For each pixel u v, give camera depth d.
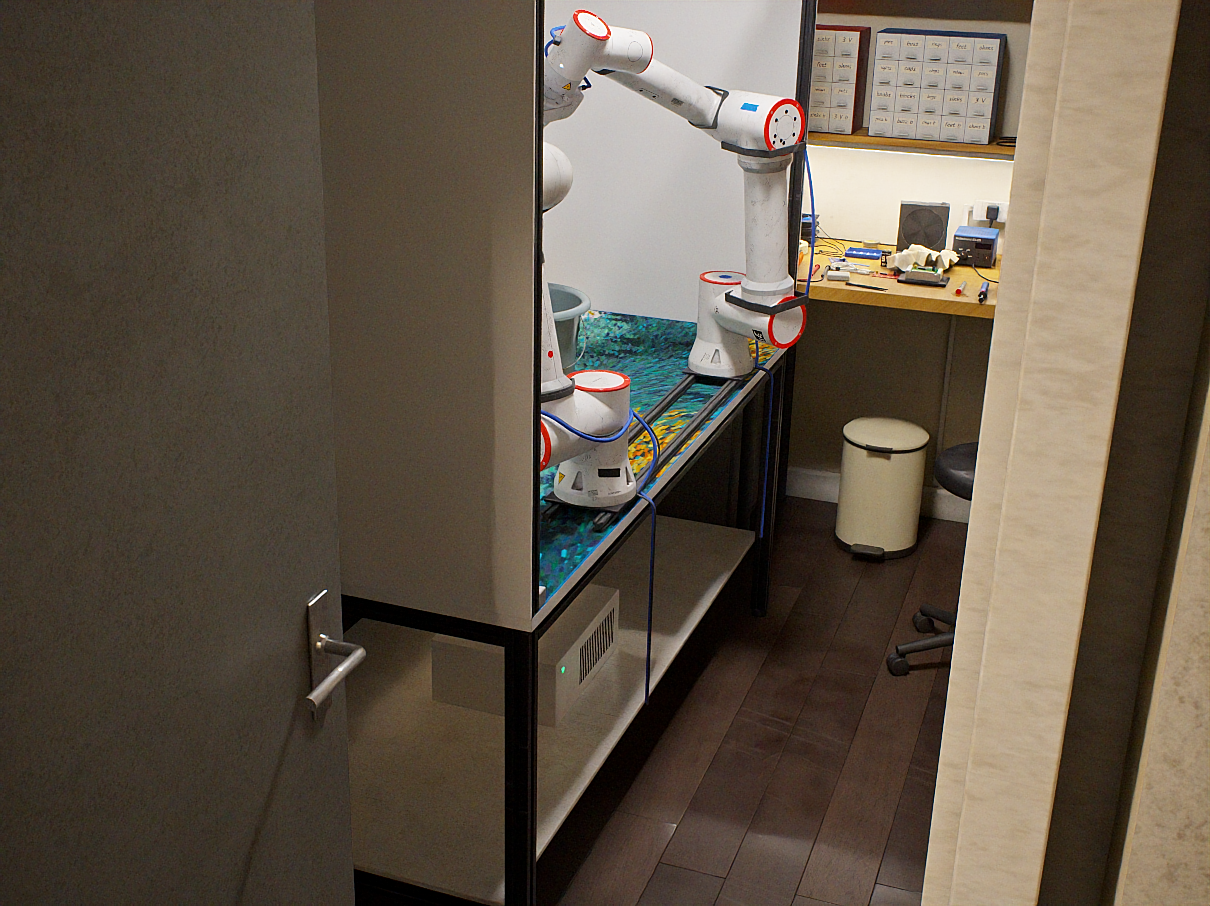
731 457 4.179
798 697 3.565
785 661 3.731
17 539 1.139
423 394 2.158
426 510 2.225
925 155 4.269
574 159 3.761
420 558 2.259
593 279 3.854
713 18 3.515
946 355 4.446
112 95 1.179
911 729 3.439
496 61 1.944
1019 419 0.460
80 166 1.152
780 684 3.622
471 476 2.176
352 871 1.843
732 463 4.184
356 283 2.136
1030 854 0.510
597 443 2.530
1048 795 0.500
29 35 1.077
